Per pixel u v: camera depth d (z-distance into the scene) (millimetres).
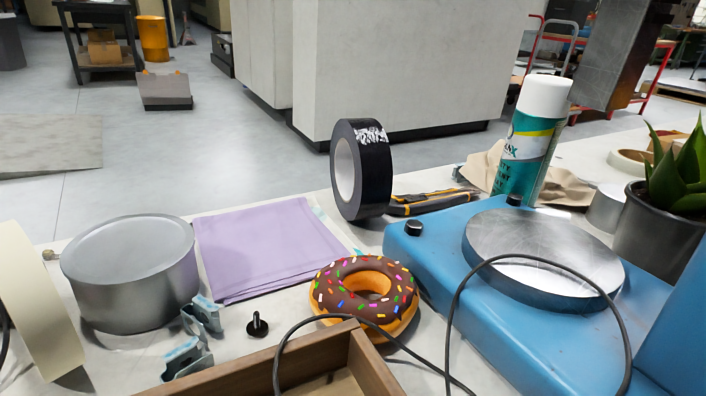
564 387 254
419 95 3013
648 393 251
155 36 5311
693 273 224
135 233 345
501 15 3046
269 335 326
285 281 378
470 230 374
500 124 3935
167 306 321
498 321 299
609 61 266
